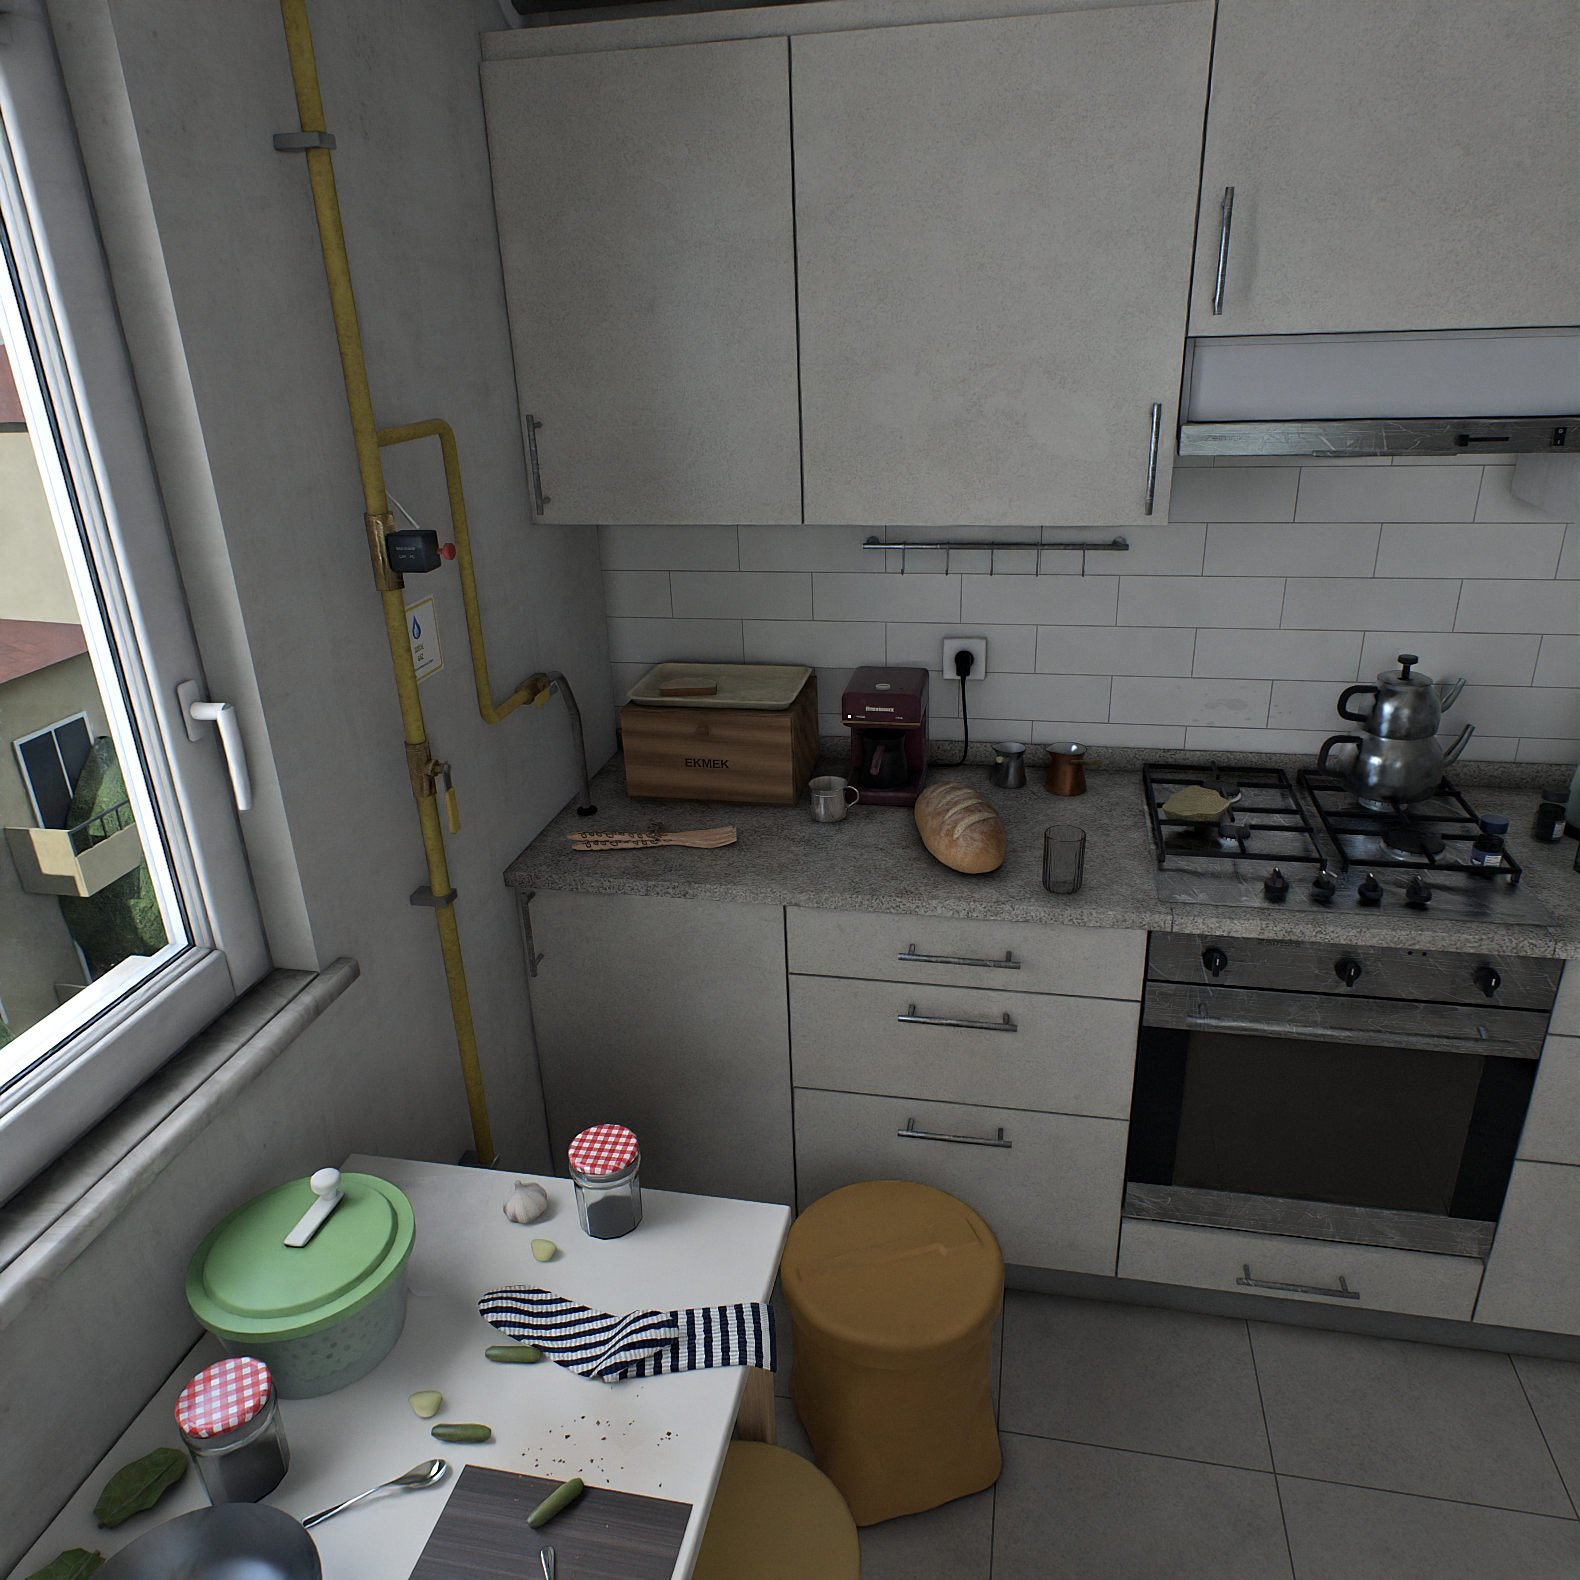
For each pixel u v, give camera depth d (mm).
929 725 2446
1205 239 1726
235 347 1326
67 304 1154
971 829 1964
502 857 2066
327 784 1540
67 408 1186
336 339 1513
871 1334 1736
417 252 1695
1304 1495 1899
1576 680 2156
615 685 2559
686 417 1981
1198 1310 2238
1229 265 1732
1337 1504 1883
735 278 1880
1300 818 2144
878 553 2329
